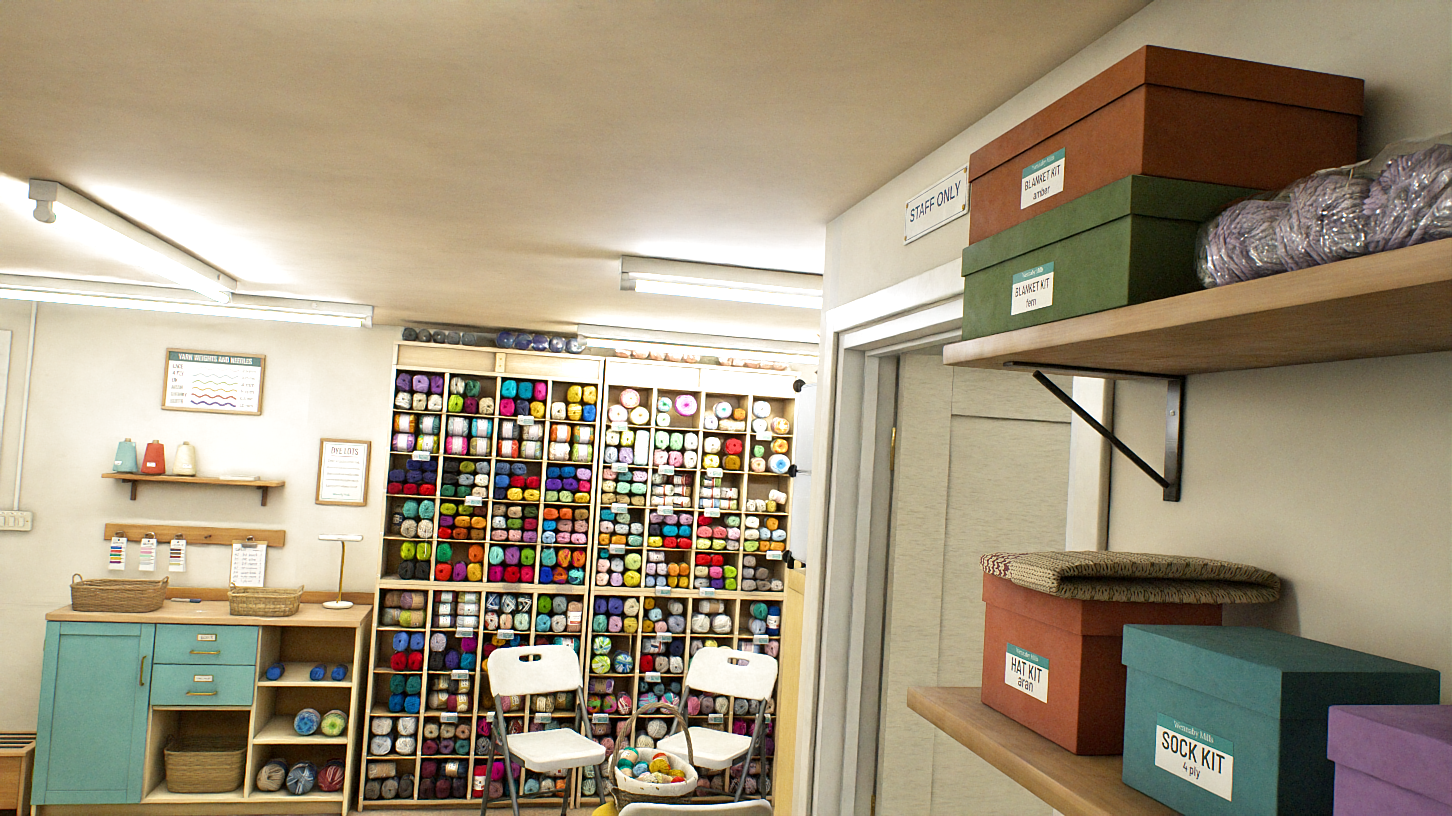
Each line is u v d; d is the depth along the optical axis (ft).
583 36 4.296
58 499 15.760
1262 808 2.069
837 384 6.991
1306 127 2.588
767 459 17.700
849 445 6.901
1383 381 2.566
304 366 16.579
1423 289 1.678
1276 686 2.044
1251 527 2.987
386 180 7.008
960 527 6.911
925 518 6.830
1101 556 2.791
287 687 16.332
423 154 6.289
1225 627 2.577
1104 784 2.488
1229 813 2.154
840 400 6.901
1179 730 2.318
